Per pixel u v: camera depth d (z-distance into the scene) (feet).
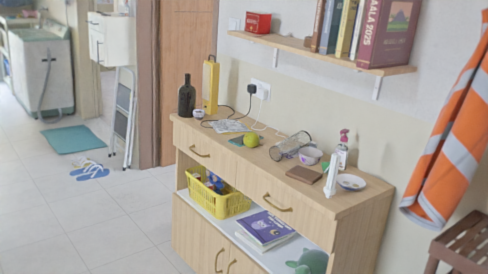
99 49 9.598
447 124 3.793
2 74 17.139
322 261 5.411
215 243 6.386
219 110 7.018
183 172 7.179
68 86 13.668
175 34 9.926
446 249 3.543
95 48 9.790
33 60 12.665
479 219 4.114
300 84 5.845
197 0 10.010
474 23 3.914
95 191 9.676
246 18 5.841
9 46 15.289
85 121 13.743
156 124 10.631
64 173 10.342
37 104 13.215
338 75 5.301
